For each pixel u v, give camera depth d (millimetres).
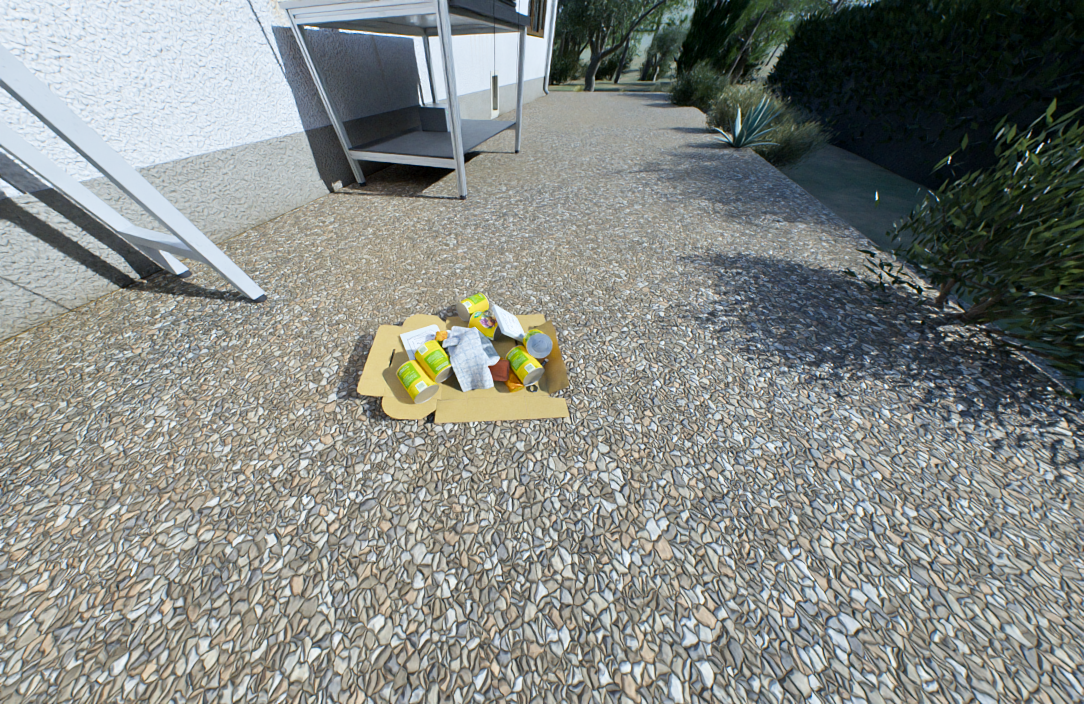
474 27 1857
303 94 1437
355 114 1761
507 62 3767
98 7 831
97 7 830
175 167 1068
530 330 735
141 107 957
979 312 776
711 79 4116
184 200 1117
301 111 1451
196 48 1041
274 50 1270
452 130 1328
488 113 3619
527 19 1687
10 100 747
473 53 2888
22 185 794
